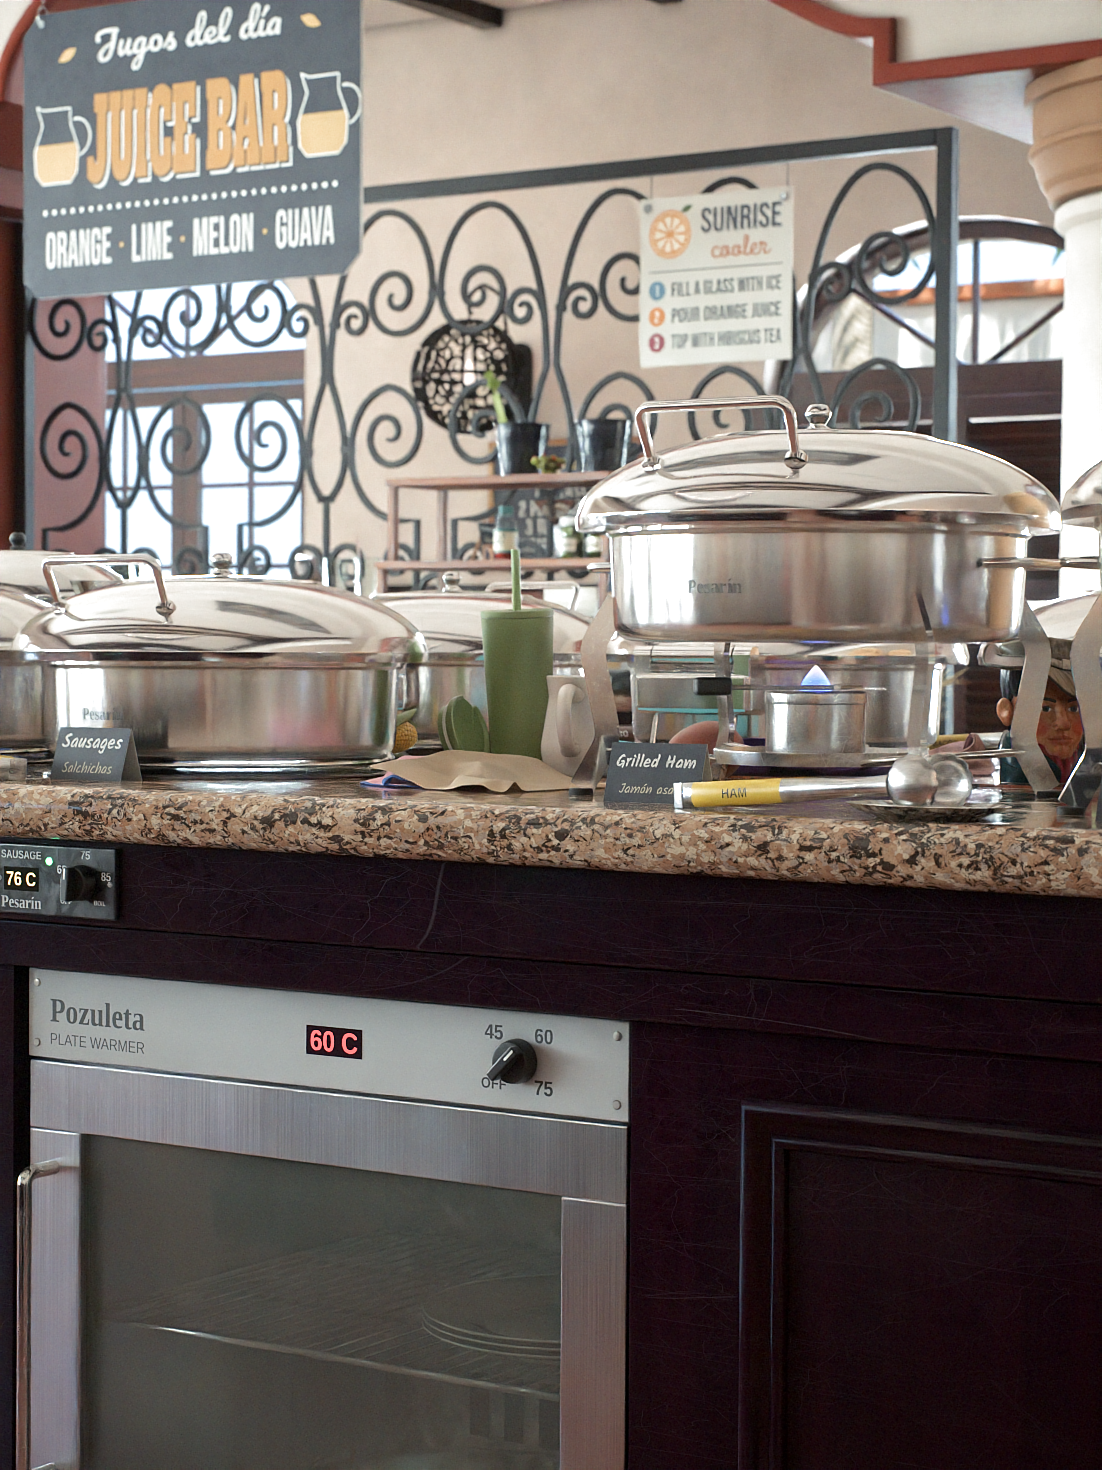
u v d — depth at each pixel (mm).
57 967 2704
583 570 7021
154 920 2619
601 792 2582
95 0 7408
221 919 2576
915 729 2369
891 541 2363
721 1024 2310
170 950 2626
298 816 2469
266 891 2547
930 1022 2208
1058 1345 2169
